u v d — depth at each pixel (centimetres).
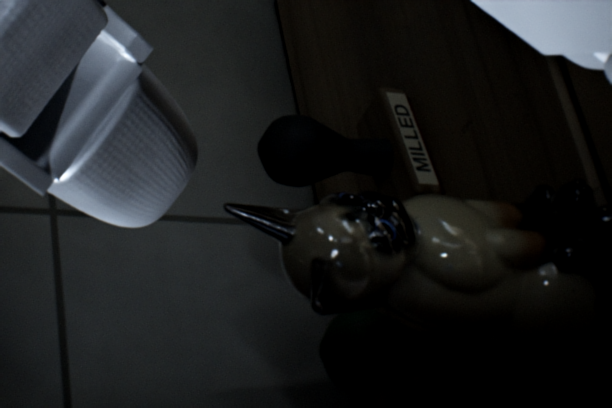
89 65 18.6
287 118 56.7
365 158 57.9
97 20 16.6
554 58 51.7
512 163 53.0
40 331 58.6
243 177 68.2
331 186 66.9
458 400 51.6
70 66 16.6
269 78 73.1
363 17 65.9
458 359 50.9
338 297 41.1
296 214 44.5
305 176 56.2
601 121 48.3
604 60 9.4
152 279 62.5
